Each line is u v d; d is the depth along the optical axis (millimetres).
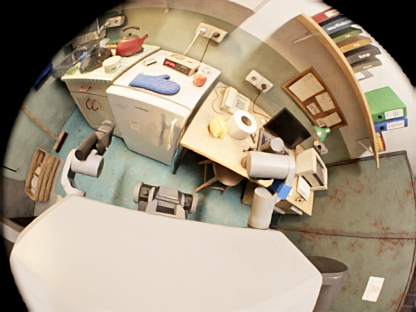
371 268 437
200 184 1383
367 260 503
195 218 1342
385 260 338
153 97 416
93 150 224
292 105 705
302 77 441
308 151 885
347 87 309
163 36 275
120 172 997
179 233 62
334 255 816
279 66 441
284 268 72
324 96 484
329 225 972
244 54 426
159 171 1187
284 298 53
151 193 602
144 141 793
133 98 377
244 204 1636
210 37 307
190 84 495
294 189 961
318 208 1145
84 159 196
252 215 382
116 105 408
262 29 213
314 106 606
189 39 334
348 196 853
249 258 68
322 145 893
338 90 378
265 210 347
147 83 367
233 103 677
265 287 55
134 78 331
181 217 477
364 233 608
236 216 1574
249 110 787
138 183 943
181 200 674
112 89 306
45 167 354
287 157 285
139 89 378
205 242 65
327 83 385
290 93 601
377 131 288
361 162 746
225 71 590
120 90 330
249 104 794
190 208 1156
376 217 537
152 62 364
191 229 68
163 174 1205
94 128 786
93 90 301
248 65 505
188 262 52
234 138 704
